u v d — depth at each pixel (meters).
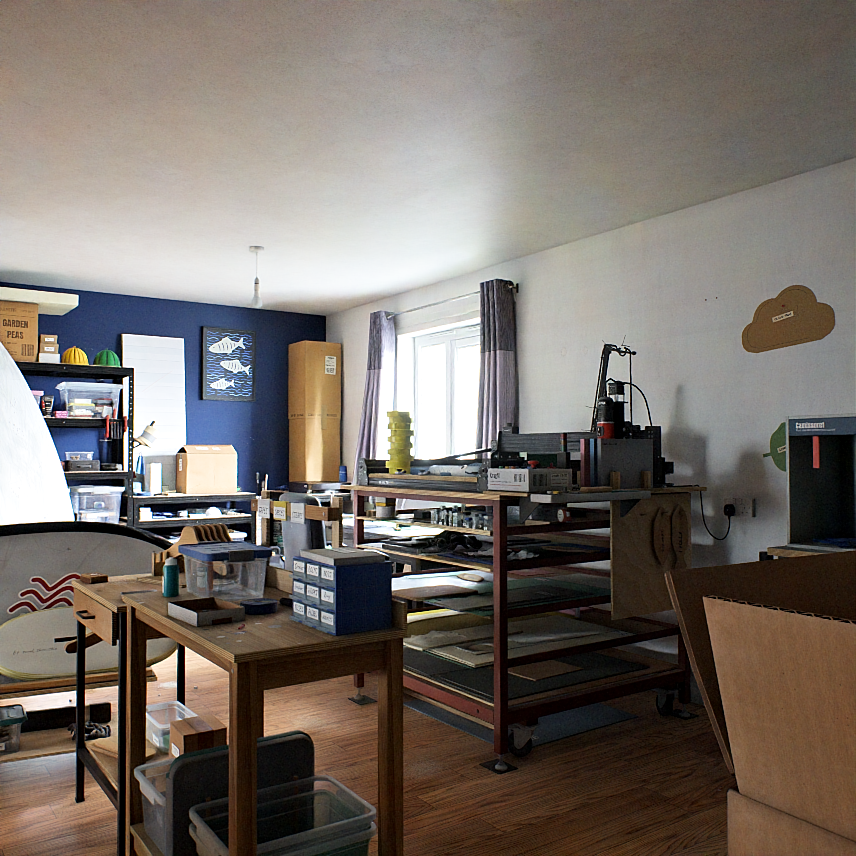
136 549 3.436
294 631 1.834
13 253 4.902
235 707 1.639
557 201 3.917
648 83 2.666
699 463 3.942
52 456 5.205
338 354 6.831
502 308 4.984
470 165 3.425
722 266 3.851
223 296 6.261
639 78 2.630
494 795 2.869
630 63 2.529
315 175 3.543
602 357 4.122
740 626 0.349
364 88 2.699
